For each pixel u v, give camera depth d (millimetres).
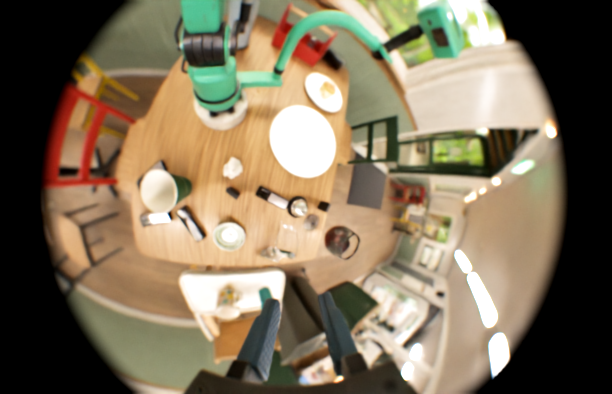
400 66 349
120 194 320
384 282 2422
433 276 2163
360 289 1803
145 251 150
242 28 66
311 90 356
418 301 1484
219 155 260
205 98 141
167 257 193
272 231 367
